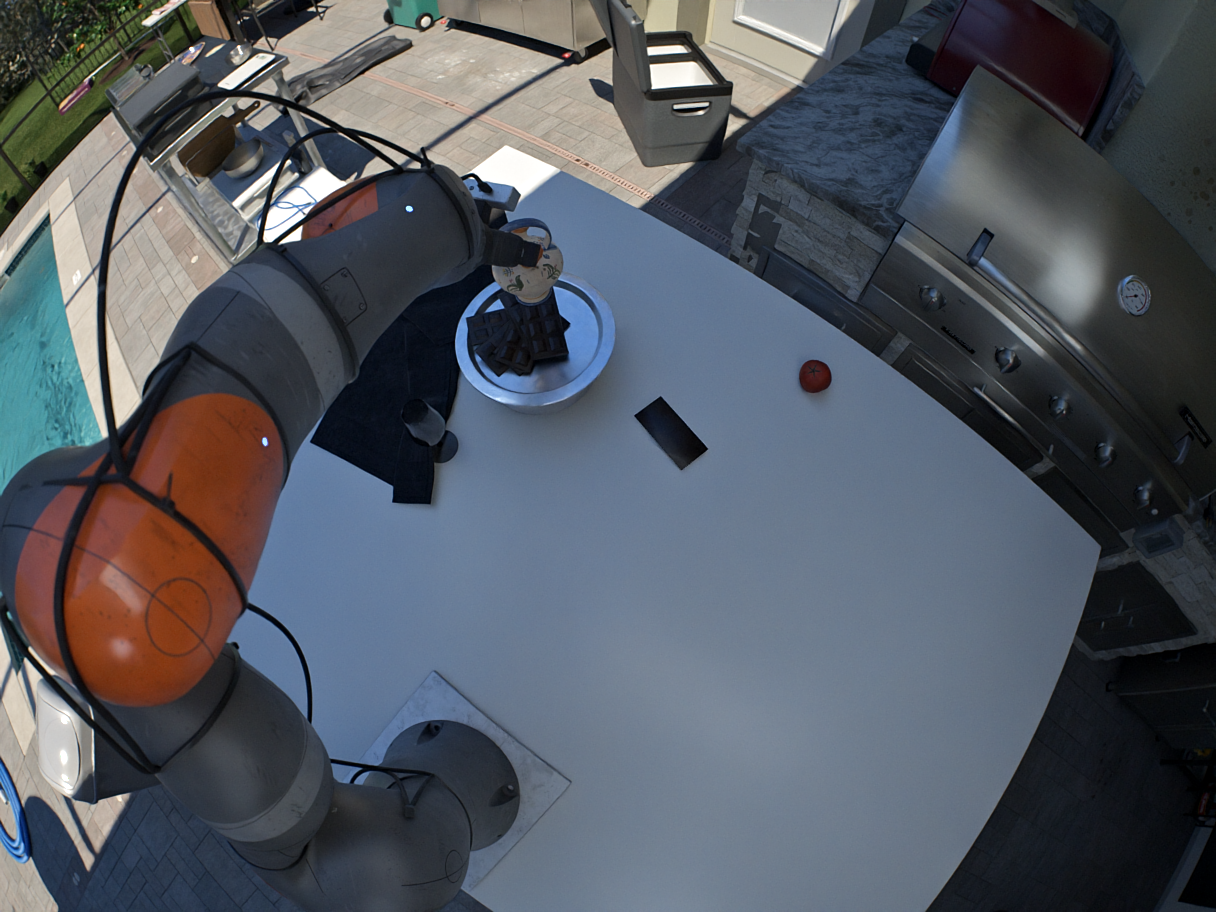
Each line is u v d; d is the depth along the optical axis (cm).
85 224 243.1
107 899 92.6
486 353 89.9
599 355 90.5
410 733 73.4
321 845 34.5
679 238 115.4
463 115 248.8
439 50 281.4
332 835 35.6
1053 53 91.8
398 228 37.6
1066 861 114.9
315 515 91.6
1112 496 96.9
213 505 20.3
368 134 39.8
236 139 218.4
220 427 22.3
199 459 20.3
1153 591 101.7
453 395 99.2
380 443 96.7
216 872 114.8
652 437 98.1
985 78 79.0
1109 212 70.2
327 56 292.1
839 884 67.4
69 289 218.2
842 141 109.5
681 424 98.2
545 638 85.1
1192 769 109.1
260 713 27.6
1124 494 92.8
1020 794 131.0
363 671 81.7
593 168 230.4
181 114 119.8
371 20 312.9
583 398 100.7
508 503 93.3
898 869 67.5
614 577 89.0
